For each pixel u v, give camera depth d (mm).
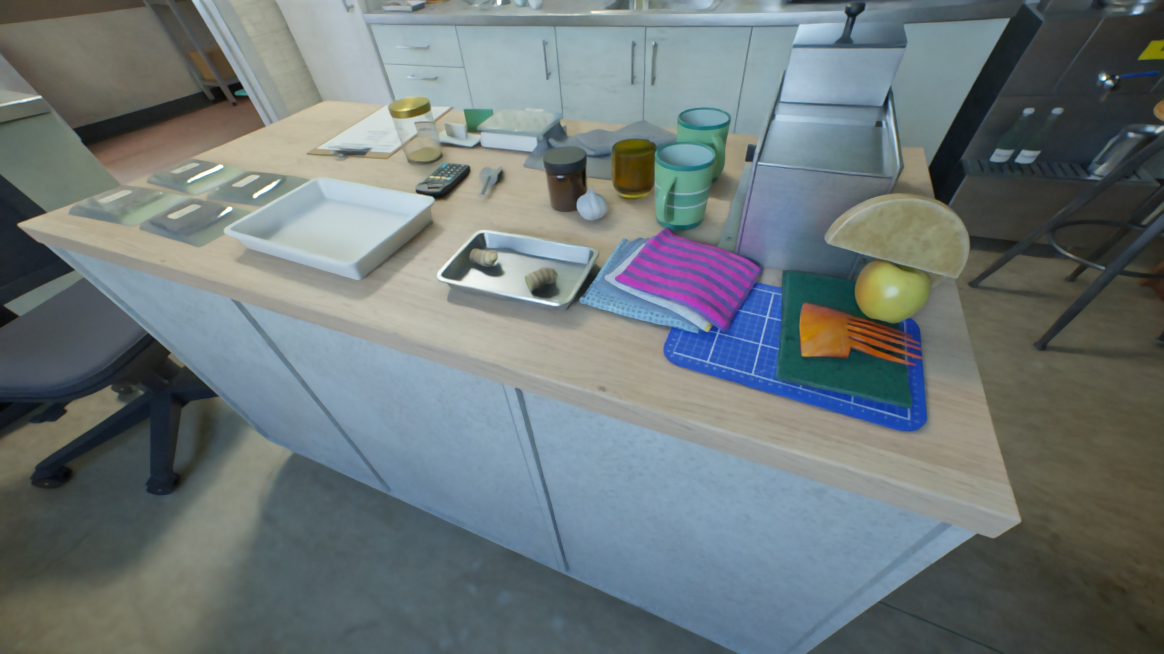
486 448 766
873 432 440
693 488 578
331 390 886
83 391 1168
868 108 636
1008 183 1792
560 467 697
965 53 1572
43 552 1338
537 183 869
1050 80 1685
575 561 1010
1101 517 1199
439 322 601
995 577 1111
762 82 1850
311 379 890
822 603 653
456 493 1021
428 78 2408
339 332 688
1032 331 1650
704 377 503
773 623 783
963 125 1991
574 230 739
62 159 1600
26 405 1240
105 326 1270
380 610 1146
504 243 705
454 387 656
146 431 1616
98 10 3768
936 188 2097
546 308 601
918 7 1527
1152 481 1259
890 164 516
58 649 1162
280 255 735
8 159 1506
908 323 534
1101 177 1713
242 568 1249
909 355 480
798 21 1662
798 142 575
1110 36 1577
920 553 462
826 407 459
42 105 1529
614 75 2061
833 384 467
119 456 1549
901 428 436
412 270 692
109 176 1705
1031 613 1061
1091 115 1710
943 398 462
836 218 551
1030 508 1219
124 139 3851
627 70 2025
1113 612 1061
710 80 1920
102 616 1202
